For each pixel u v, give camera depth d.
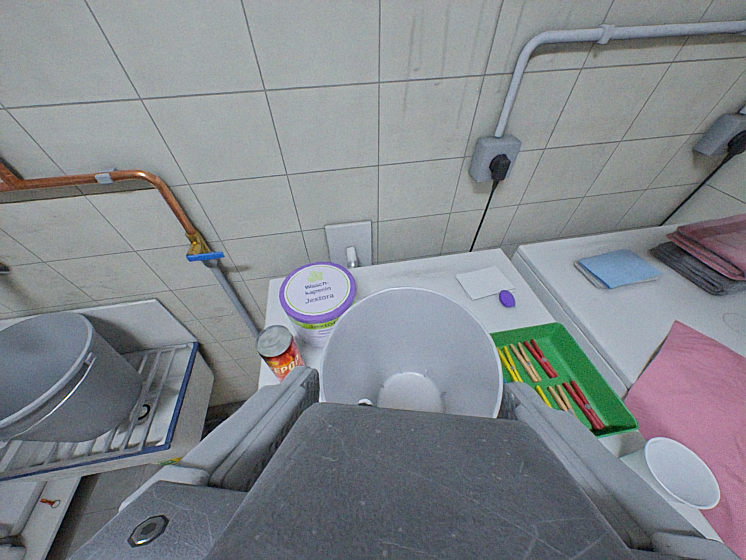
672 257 0.619
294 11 0.392
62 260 0.627
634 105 0.584
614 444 0.399
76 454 0.878
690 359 0.460
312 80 0.455
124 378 0.738
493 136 0.578
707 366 0.454
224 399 1.362
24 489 1.052
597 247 0.688
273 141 0.515
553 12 0.443
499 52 0.471
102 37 0.379
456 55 0.464
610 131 0.620
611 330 0.527
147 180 0.500
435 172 0.622
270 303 0.590
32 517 0.998
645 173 0.731
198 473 0.061
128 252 0.641
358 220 0.685
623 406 0.389
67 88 0.411
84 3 0.354
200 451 0.070
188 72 0.421
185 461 0.066
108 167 0.500
